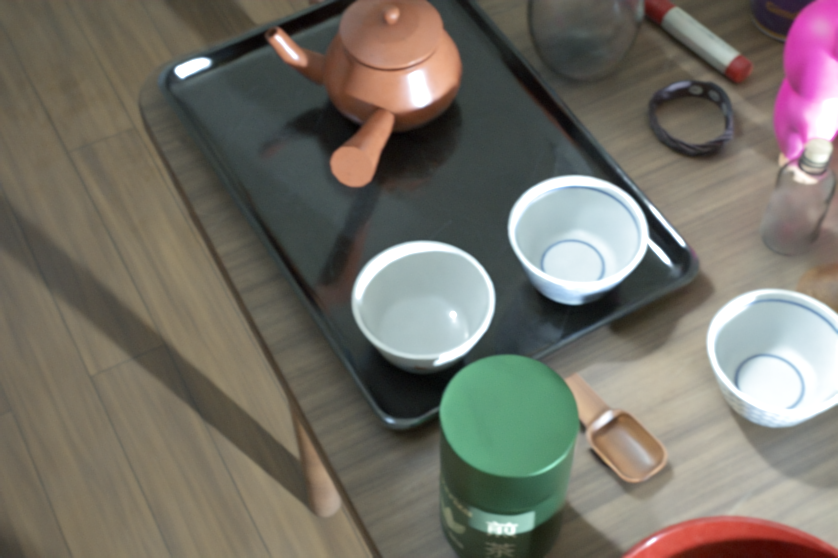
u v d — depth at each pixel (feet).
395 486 2.936
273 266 3.258
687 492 2.926
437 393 3.039
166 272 6.127
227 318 5.988
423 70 3.289
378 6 3.322
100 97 6.707
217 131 3.467
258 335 3.164
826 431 3.007
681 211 3.343
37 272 6.130
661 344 3.131
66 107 6.671
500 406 2.551
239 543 5.403
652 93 3.557
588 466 2.960
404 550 2.855
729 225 3.319
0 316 6.002
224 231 3.317
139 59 6.846
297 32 3.640
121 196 6.367
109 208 6.328
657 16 3.654
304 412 3.038
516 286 3.198
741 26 3.686
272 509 5.482
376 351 3.101
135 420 5.710
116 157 6.497
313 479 5.181
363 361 3.086
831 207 3.347
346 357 3.032
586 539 2.867
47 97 6.706
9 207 6.333
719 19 3.701
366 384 3.033
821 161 3.035
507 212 3.319
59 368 5.853
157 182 6.412
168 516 5.469
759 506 2.908
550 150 3.427
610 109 3.528
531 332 3.127
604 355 3.116
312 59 3.392
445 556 2.847
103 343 5.921
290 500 5.503
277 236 3.282
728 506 2.908
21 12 7.024
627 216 3.128
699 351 3.121
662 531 2.651
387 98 3.295
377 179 3.379
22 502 5.510
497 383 2.578
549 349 3.038
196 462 5.600
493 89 3.542
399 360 2.928
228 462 5.599
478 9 3.627
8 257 6.177
